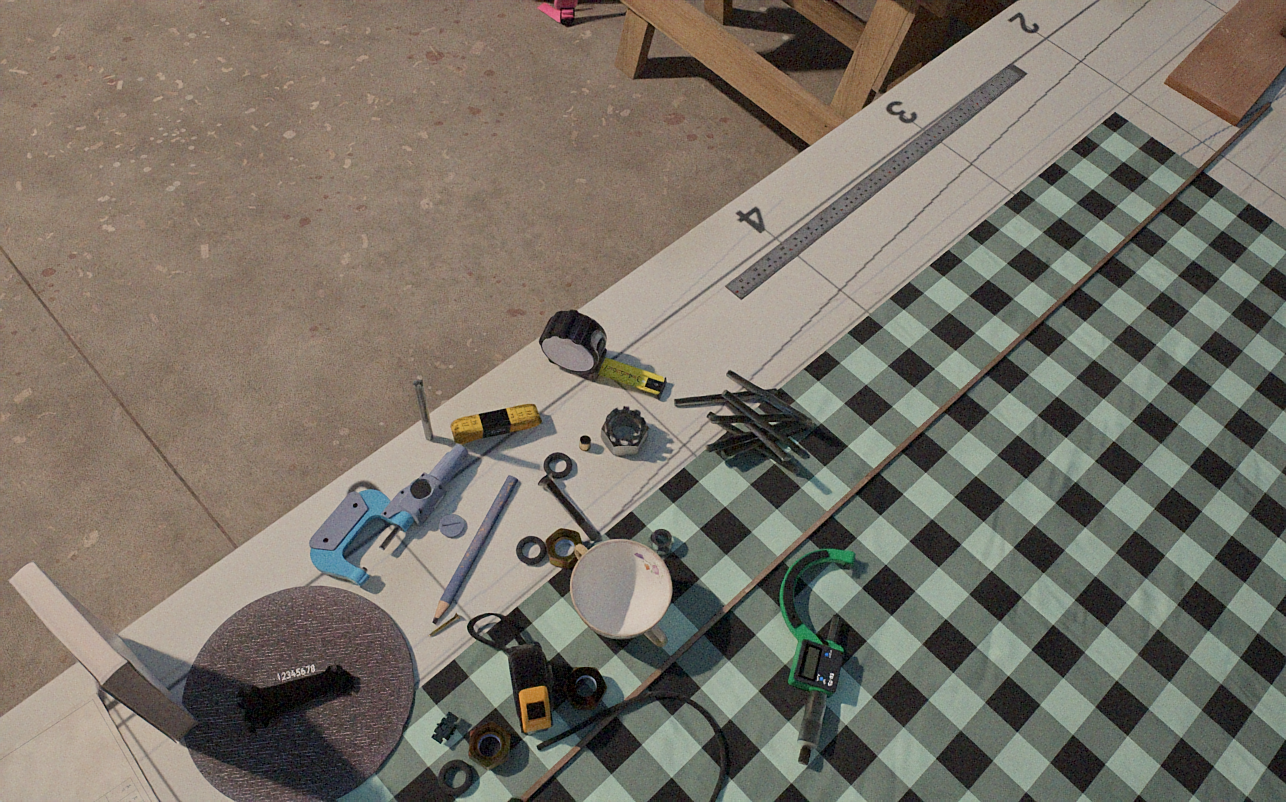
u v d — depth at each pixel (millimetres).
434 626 1021
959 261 1307
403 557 1055
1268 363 1259
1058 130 1447
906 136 1420
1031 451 1170
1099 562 1105
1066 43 1546
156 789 925
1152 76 1522
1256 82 1509
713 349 1215
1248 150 1457
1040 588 1084
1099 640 1059
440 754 957
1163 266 1327
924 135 1421
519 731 972
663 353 1207
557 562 1051
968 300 1275
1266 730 1021
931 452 1160
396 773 945
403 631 1016
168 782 929
